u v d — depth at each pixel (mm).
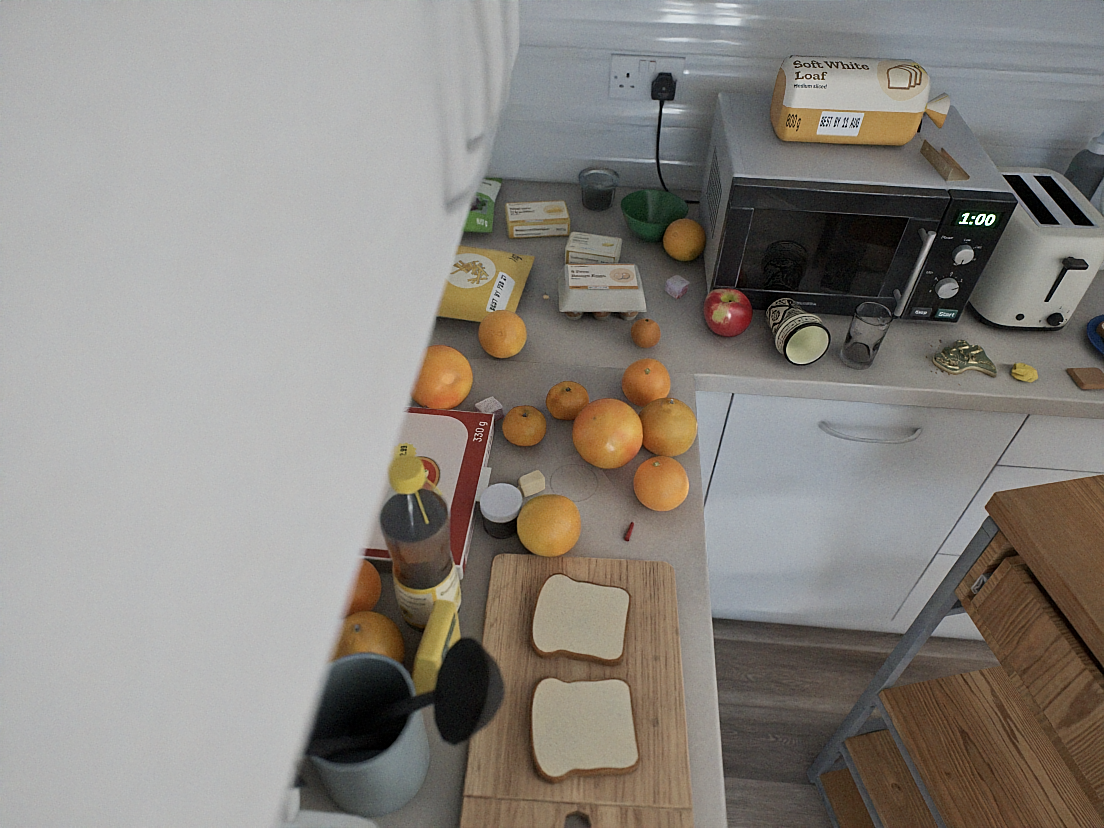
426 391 1111
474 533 1017
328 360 318
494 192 1601
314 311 298
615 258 1426
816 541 1581
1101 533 948
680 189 1679
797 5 1403
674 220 1541
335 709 783
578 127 1602
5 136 139
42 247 150
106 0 163
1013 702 1315
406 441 1089
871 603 1729
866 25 1417
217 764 242
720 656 1870
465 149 594
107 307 171
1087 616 870
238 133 226
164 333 195
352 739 715
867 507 1489
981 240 1219
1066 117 1506
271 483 269
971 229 1206
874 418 1317
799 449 1388
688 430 1075
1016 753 1253
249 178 235
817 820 1611
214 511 228
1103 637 852
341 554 355
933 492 1442
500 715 829
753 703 1788
